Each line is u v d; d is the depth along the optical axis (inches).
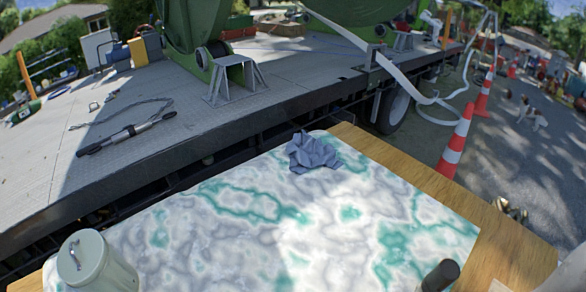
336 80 59.88
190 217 29.99
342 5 107.99
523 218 60.08
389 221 29.99
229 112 45.27
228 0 40.06
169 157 35.38
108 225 60.78
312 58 77.38
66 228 38.51
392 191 34.55
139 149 35.18
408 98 105.08
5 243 16.32
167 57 88.15
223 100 49.00
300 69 67.07
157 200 43.63
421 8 205.60
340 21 113.66
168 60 83.50
